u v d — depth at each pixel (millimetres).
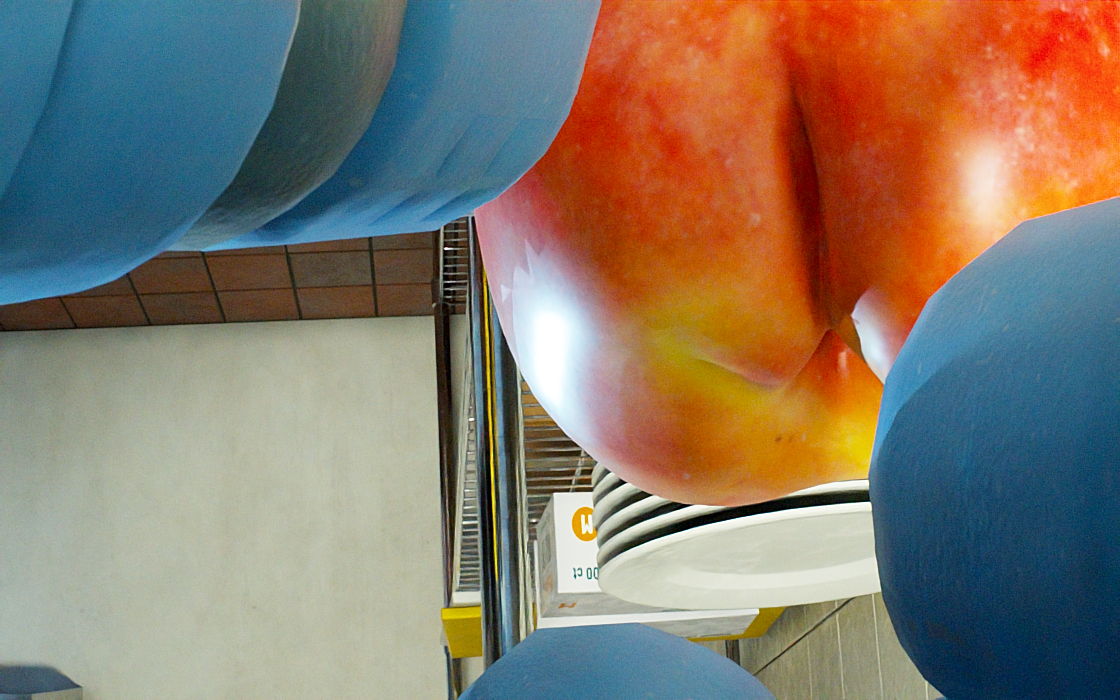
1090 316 58
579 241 165
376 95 58
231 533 2909
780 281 161
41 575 2852
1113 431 55
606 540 951
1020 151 148
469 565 2929
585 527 1446
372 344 3041
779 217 159
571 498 1452
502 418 721
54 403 2953
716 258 159
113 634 2832
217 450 2954
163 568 2878
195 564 2885
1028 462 59
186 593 2868
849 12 152
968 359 66
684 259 160
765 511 882
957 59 148
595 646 80
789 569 1019
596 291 166
